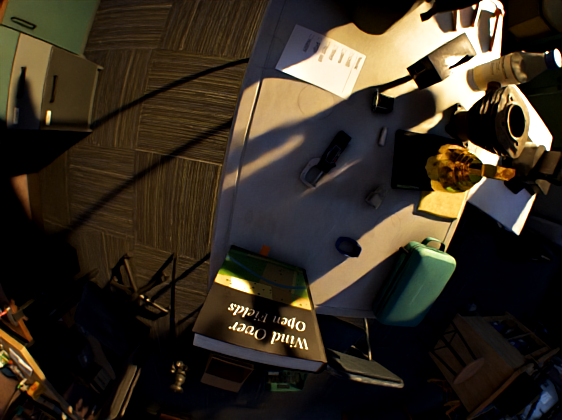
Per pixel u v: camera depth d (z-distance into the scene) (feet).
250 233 1.337
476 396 3.591
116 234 3.631
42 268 2.266
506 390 2.827
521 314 6.562
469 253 4.633
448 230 1.478
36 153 2.684
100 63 2.429
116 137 3.003
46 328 2.226
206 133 3.219
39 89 1.408
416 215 1.400
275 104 1.088
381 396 6.856
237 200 1.258
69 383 3.617
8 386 1.567
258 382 5.601
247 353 0.690
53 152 2.819
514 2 1.974
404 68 1.047
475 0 0.521
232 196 1.246
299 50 0.983
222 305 0.810
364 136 1.189
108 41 2.296
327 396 6.294
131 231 3.648
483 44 0.961
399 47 0.995
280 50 0.976
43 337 3.137
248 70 1.010
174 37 2.534
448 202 1.385
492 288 5.339
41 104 1.553
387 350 5.584
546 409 4.383
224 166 1.191
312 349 0.773
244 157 1.176
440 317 5.372
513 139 0.778
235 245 1.355
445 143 0.937
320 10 0.894
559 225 2.550
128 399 1.792
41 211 3.170
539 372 3.463
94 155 3.035
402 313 1.419
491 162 1.423
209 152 3.334
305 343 0.792
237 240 1.345
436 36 0.959
